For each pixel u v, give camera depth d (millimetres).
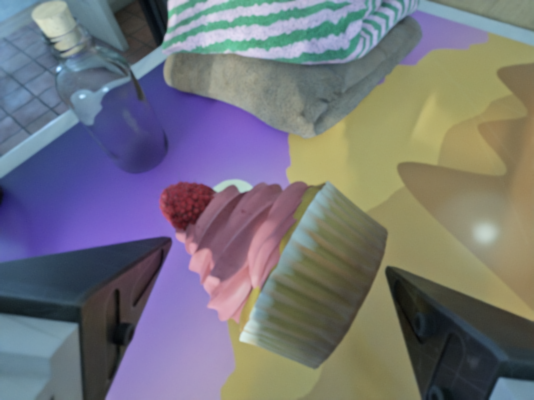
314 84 203
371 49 218
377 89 243
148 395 155
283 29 193
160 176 221
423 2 294
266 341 106
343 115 227
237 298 105
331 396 147
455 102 229
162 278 184
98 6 1622
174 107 254
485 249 174
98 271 76
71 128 253
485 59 248
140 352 165
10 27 2095
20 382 53
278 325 96
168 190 124
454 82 239
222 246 106
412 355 94
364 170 207
